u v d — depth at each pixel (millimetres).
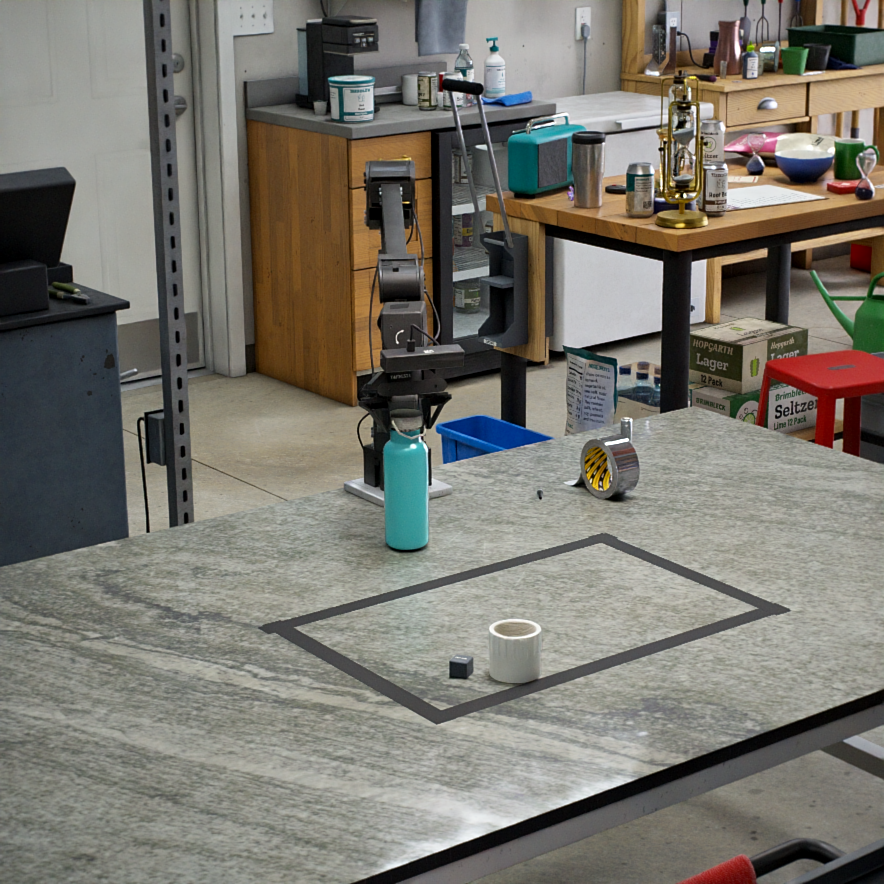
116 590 3077
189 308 7127
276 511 3421
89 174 6770
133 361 7034
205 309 7144
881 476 3572
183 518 4475
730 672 2761
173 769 2494
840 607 2984
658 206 4833
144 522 5660
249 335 7146
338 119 6549
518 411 5243
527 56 7643
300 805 2400
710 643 2859
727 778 2573
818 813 3975
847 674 2751
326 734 2586
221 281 7048
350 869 2253
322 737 2577
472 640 2877
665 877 3740
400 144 6613
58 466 4414
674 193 4843
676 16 7989
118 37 6720
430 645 2861
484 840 2330
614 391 5166
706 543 3252
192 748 2550
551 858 3813
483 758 2516
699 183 4724
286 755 2529
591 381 5197
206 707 2668
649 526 3332
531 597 3033
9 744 2566
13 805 2407
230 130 6891
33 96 6583
